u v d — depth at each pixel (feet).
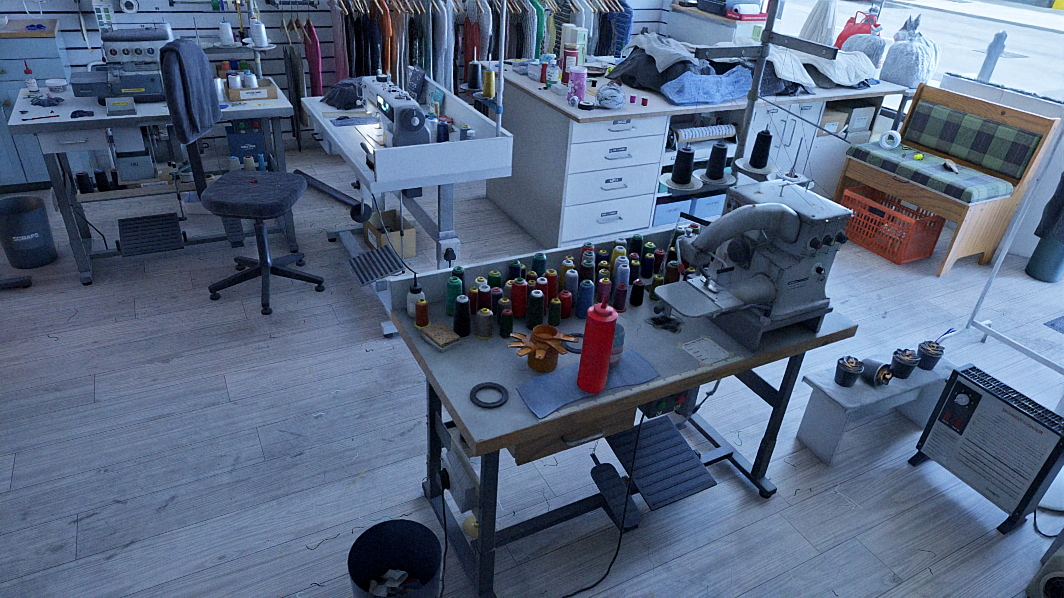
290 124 15.751
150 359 8.924
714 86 11.842
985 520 7.514
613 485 6.964
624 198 12.222
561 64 12.841
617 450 7.375
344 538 6.720
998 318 11.440
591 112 10.656
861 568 6.843
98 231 10.959
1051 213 9.155
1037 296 12.232
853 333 6.385
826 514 7.428
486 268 6.280
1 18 12.054
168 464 7.388
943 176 12.326
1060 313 11.743
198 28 13.995
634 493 7.265
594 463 7.850
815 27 16.111
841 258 13.026
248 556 6.468
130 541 6.520
